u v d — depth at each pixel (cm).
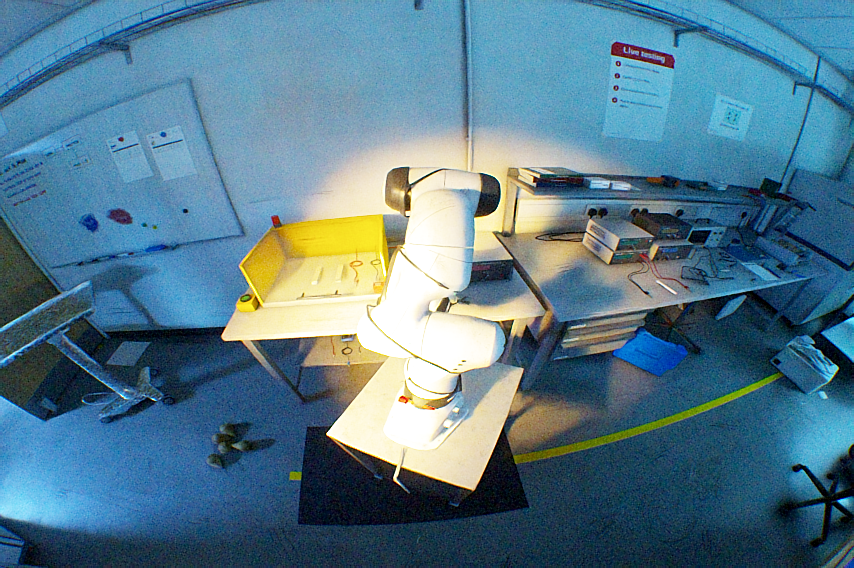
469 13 83.5
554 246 150.6
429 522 96.1
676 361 133.6
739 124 116.5
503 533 88.9
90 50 65.0
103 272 153.7
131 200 123.5
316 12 79.3
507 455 122.7
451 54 98.1
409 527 94.3
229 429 132.0
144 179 117.3
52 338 94.6
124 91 85.2
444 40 93.4
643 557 66.3
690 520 74.6
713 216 161.0
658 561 62.5
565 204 150.7
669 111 115.4
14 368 107.7
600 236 134.5
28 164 91.2
